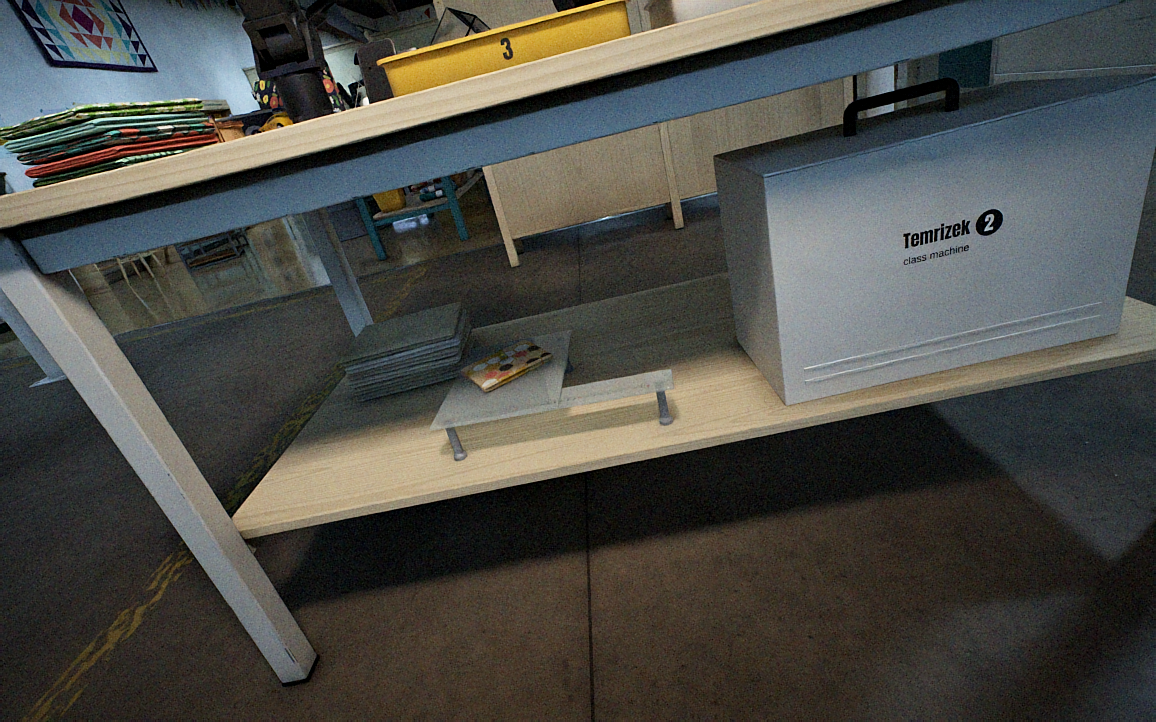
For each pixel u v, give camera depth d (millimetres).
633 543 1040
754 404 843
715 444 803
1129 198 718
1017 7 551
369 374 1157
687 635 848
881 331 778
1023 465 994
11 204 578
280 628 894
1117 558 809
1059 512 894
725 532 1013
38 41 6286
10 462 2141
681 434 818
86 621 1208
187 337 3294
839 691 729
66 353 678
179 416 2167
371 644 970
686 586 928
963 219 718
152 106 693
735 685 765
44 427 2418
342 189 613
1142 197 718
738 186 800
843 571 885
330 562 1189
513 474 825
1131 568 792
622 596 939
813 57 565
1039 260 746
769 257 736
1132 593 762
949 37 560
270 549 1278
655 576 961
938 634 766
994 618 769
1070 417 1074
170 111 713
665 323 1183
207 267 5870
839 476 1071
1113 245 743
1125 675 681
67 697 1033
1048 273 754
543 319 1370
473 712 817
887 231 720
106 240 632
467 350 1235
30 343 3015
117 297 5387
